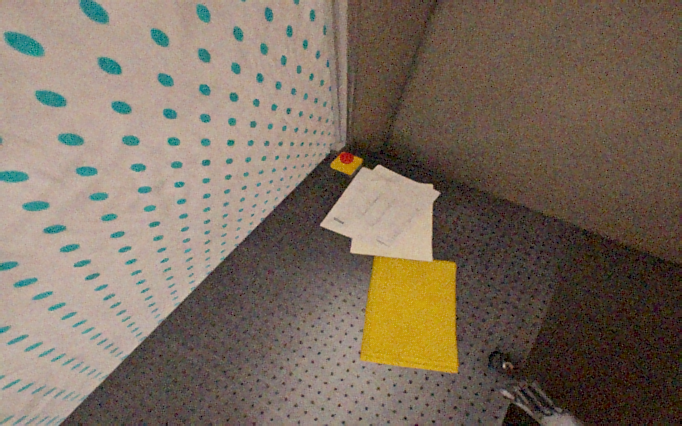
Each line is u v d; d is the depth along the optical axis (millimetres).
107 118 173
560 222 524
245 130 302
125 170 209
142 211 253
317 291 477
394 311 453
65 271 225
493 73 704
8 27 116
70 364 319
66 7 126
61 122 154
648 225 1008
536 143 873
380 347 428
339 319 454
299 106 367
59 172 171
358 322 451
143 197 242
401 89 898
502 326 441
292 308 465
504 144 951
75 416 402
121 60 159
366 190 572
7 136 139
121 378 423
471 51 674
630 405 953
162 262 339
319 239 524
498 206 545
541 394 333
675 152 677
